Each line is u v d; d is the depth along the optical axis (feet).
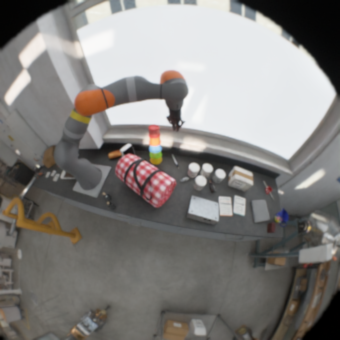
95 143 3.034
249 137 2.415
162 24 0.643
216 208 2.467
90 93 1.068
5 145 4.276
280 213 1.967
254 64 0.806
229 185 2.746
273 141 2.100
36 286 3.958
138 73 1.741
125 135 3.122
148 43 1.069
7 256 4.289
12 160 5.562
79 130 1.605
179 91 1.235
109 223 5.655
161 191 2.143
